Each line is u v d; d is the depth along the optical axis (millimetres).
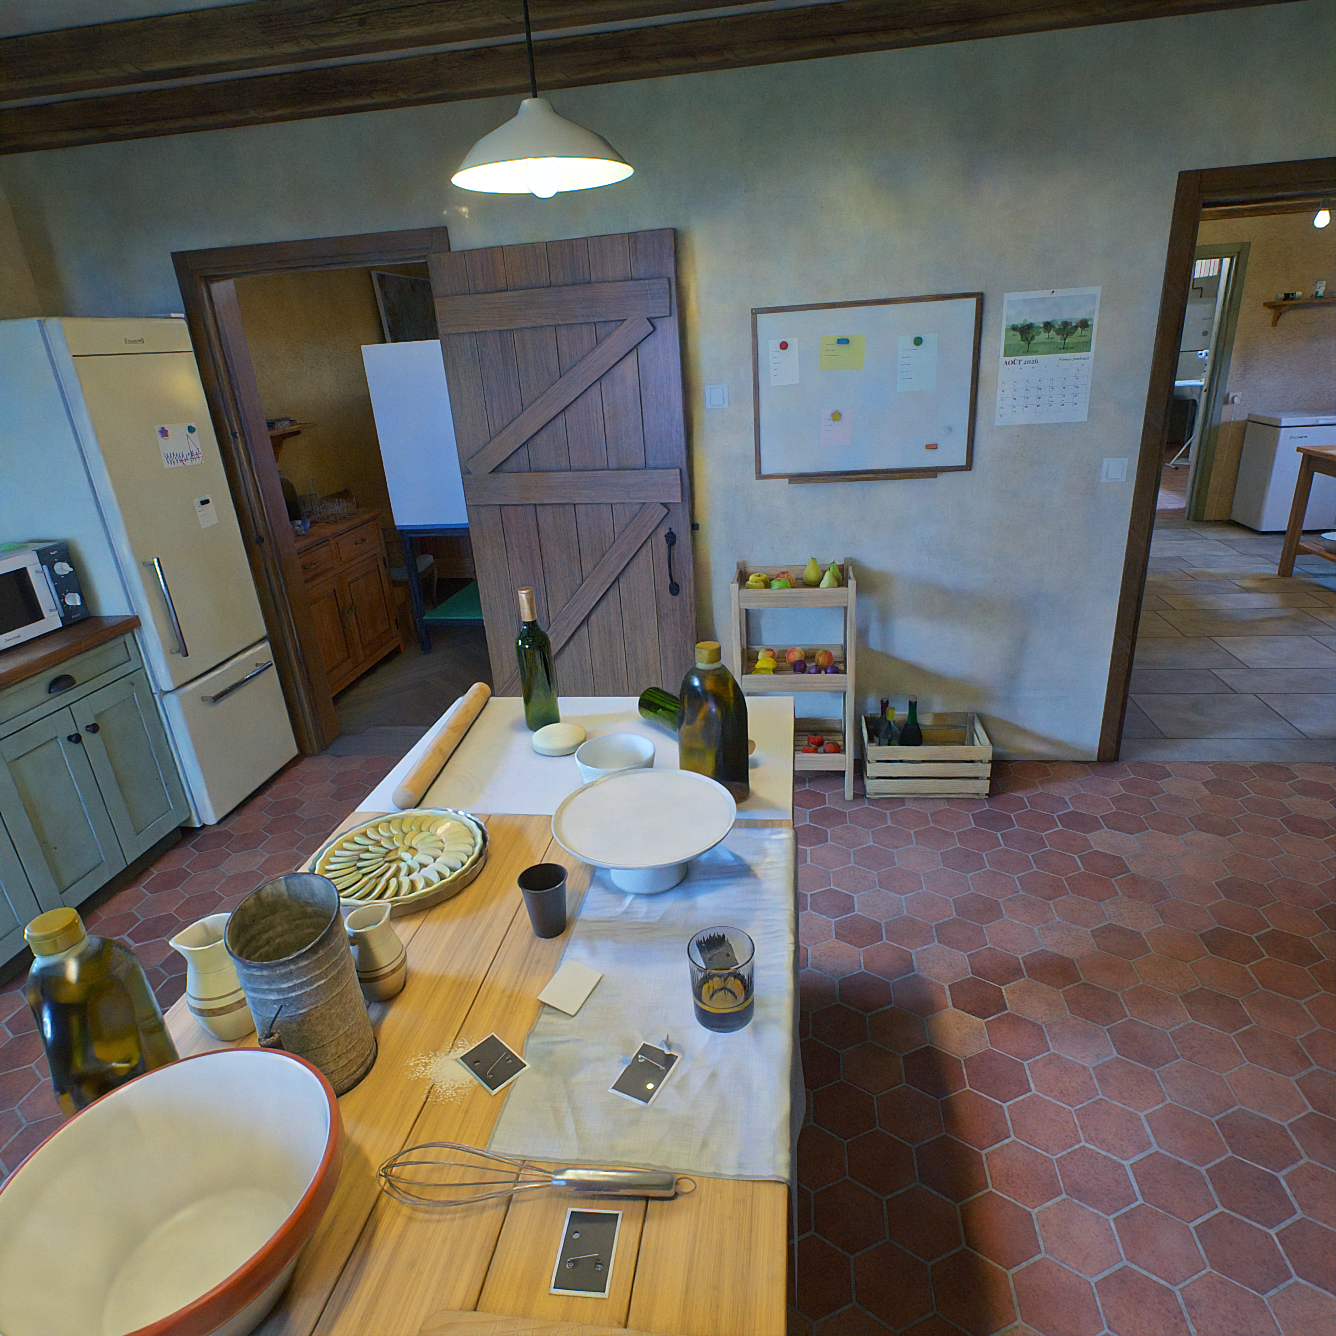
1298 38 2409
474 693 1901
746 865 1298
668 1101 906
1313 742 3346
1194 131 2523
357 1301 736
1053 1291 1536
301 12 2057
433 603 5554
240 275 3108
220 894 2870
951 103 2581
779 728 1738
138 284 3142
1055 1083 1950
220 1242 782
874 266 2778
